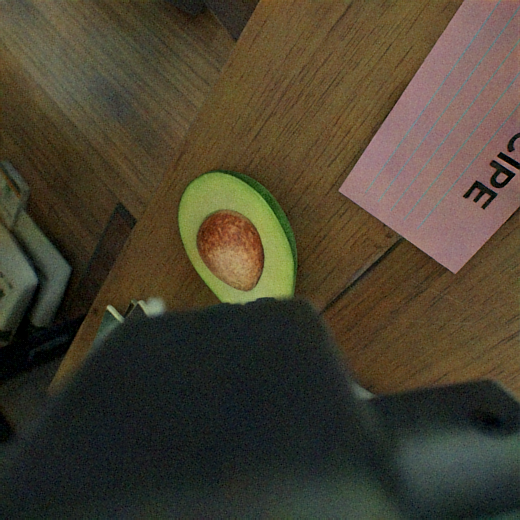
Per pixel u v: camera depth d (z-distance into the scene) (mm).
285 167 214
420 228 183
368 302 207
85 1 1230
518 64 148
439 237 179
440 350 193
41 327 1705
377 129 184
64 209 1553
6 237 1465
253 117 217
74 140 1419
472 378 188
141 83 1188
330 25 184
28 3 1380
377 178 187
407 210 184
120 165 1322
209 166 240
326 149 200
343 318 217
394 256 194
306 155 206
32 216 1692
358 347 217
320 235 213
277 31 198
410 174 179
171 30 1085
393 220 188
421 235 183
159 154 1218
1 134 1672
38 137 1534
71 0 1261
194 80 1085
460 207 171
